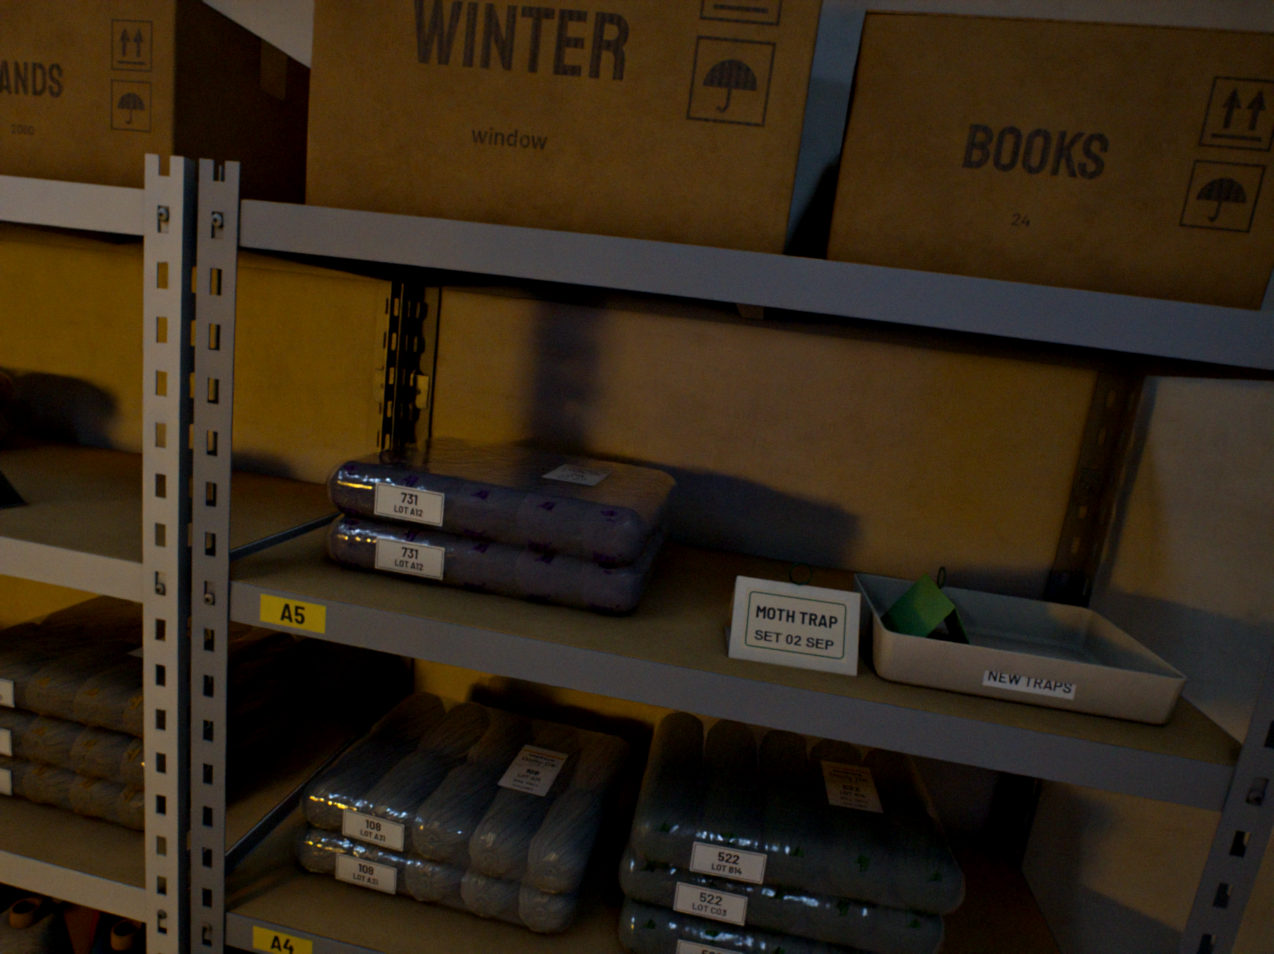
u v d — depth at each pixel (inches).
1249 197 24.02
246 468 48.49
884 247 26.53
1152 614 40.94
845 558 43.18
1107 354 38.80
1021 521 41.25
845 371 41.45
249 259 45.64
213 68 30.95
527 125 26.06
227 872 36.12
